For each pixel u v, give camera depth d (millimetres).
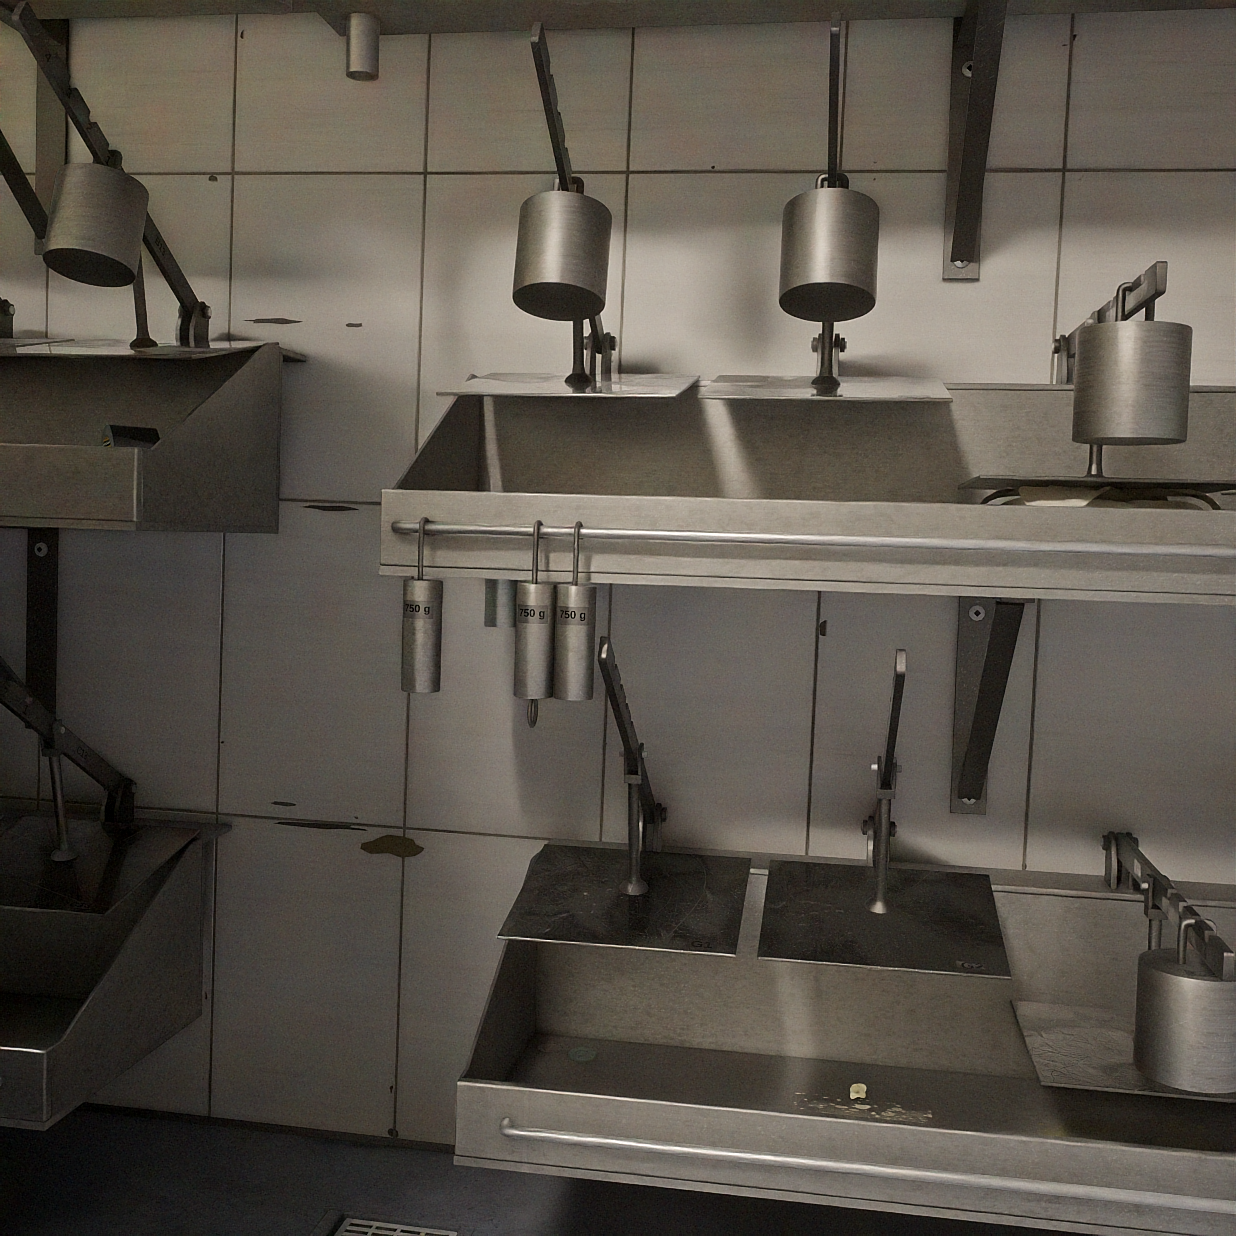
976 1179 1142
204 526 1398
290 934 1683
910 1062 1483
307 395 1647
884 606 1546
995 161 1504
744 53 1543
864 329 1536
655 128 1563
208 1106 1714
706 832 1592
